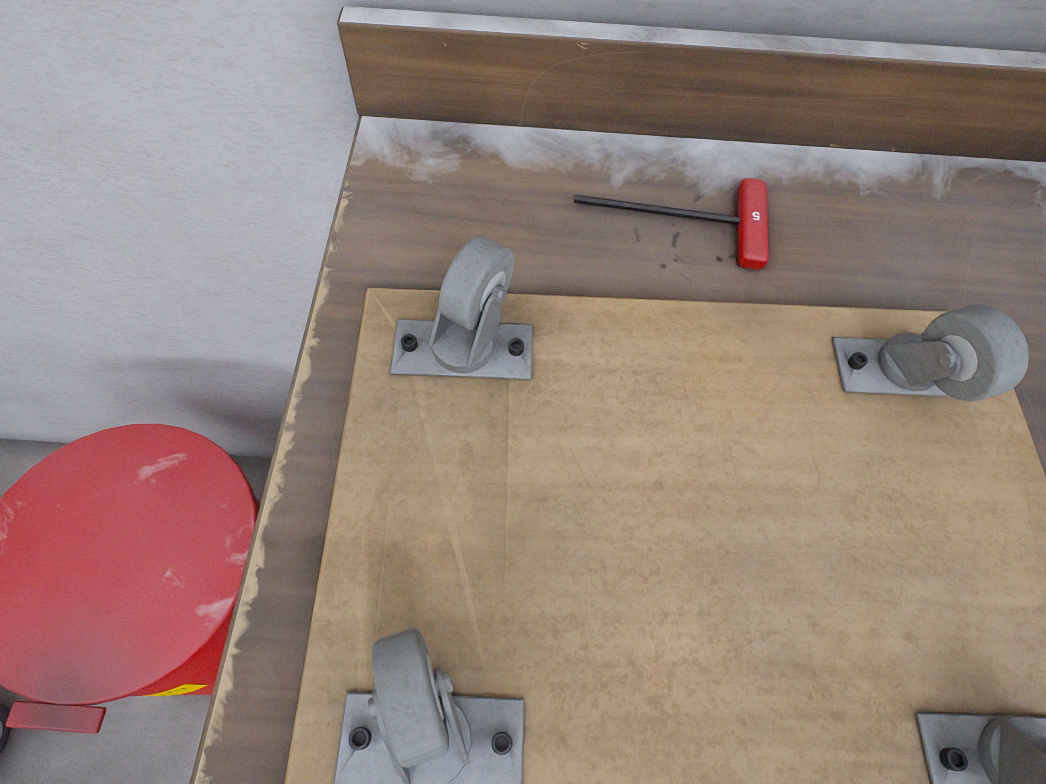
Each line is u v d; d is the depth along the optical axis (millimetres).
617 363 396
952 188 511
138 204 684
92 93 563
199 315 868
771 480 364
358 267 461
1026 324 454
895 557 346
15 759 1076
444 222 482
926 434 380
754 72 472
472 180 502
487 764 295
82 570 768
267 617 353
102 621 743
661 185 504
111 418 1202
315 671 313
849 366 396
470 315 349
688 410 383
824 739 306
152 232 722
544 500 355
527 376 387
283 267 763
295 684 338
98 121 589
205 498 816
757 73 472
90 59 533
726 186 506
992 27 462
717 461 368
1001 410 388
